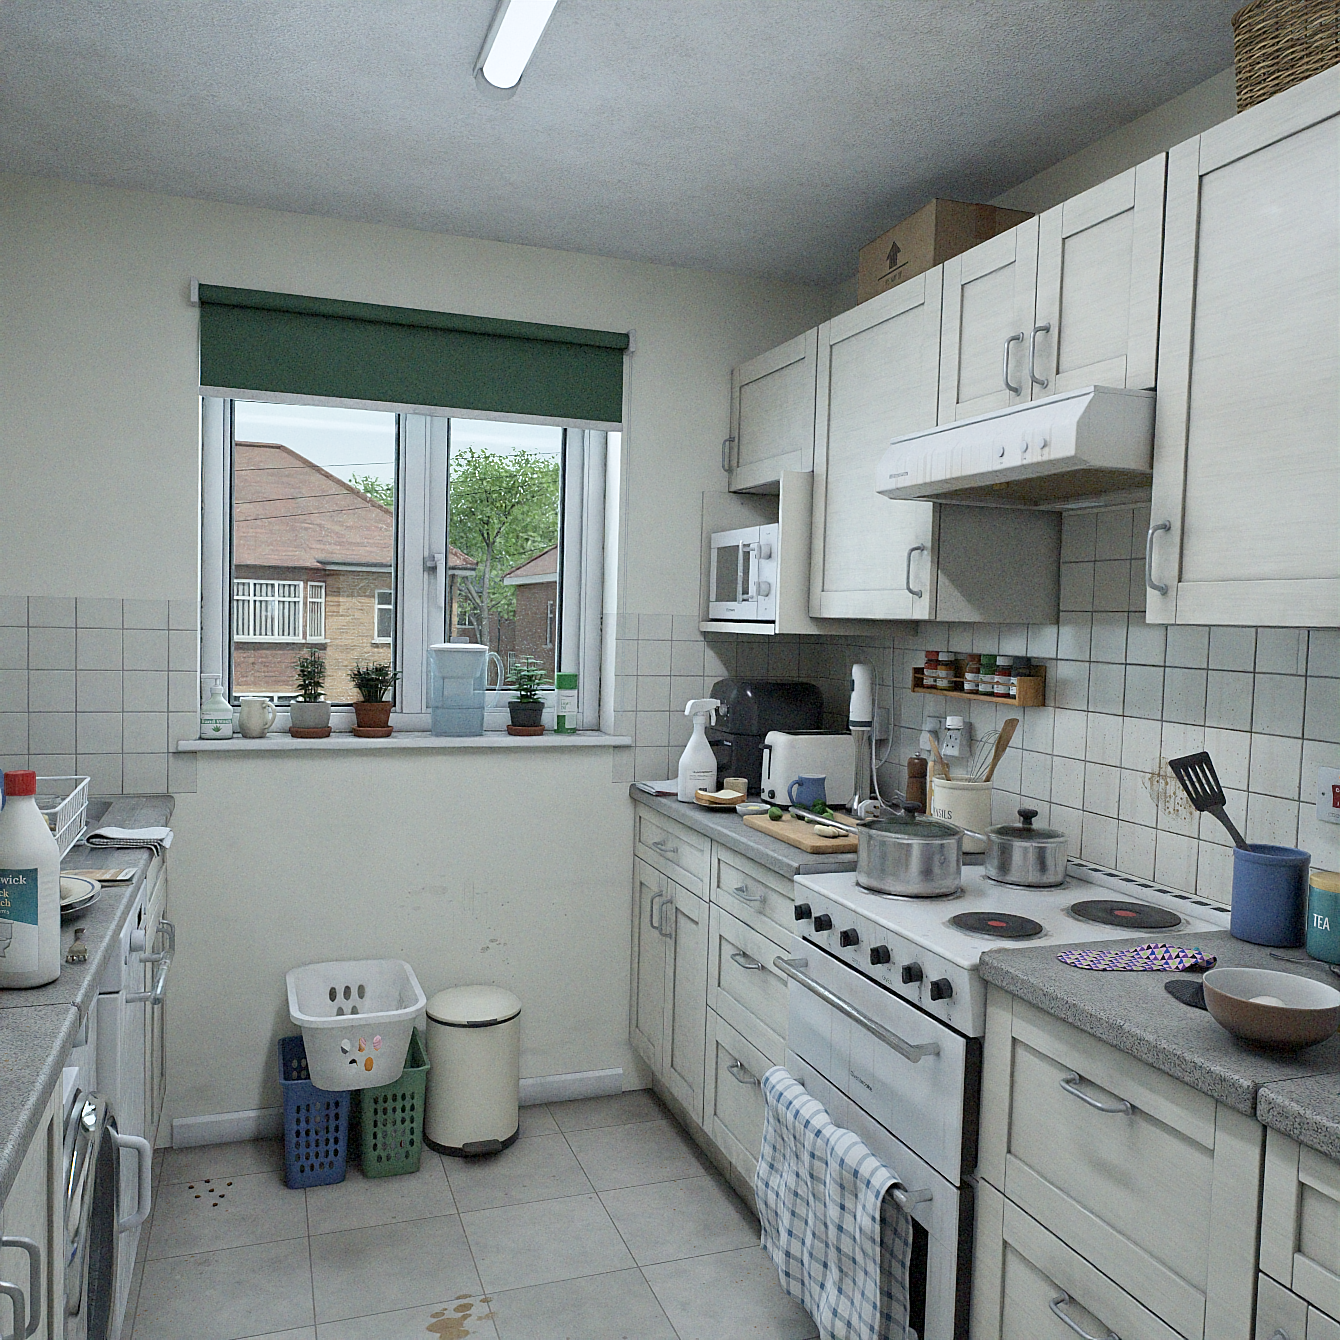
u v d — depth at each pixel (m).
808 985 2.035
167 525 2.820
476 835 3.132
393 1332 2.185
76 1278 1.469
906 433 2.413
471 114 2.281
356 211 2.856
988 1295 1.677
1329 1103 1.169
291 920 2.977
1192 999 1.462
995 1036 1.666
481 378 3.045
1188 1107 1.320
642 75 2.097
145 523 2.803
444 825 3.100
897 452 2.196
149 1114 2.531
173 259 2.790
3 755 2.729
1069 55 1.980
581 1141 3.000
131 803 2.706
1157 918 1.942
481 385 3.046
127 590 2.798
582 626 3.347
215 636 3.003
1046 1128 1.567
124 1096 2.014
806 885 2.179
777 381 3.021
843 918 2.050
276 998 2.976
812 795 2.768
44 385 2.710
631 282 3.190
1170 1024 1.391
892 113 2.224
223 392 2.821
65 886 1.791
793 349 2.915
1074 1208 1.502
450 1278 2.367
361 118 2.314
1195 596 1.654
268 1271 2.374
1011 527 2.370
